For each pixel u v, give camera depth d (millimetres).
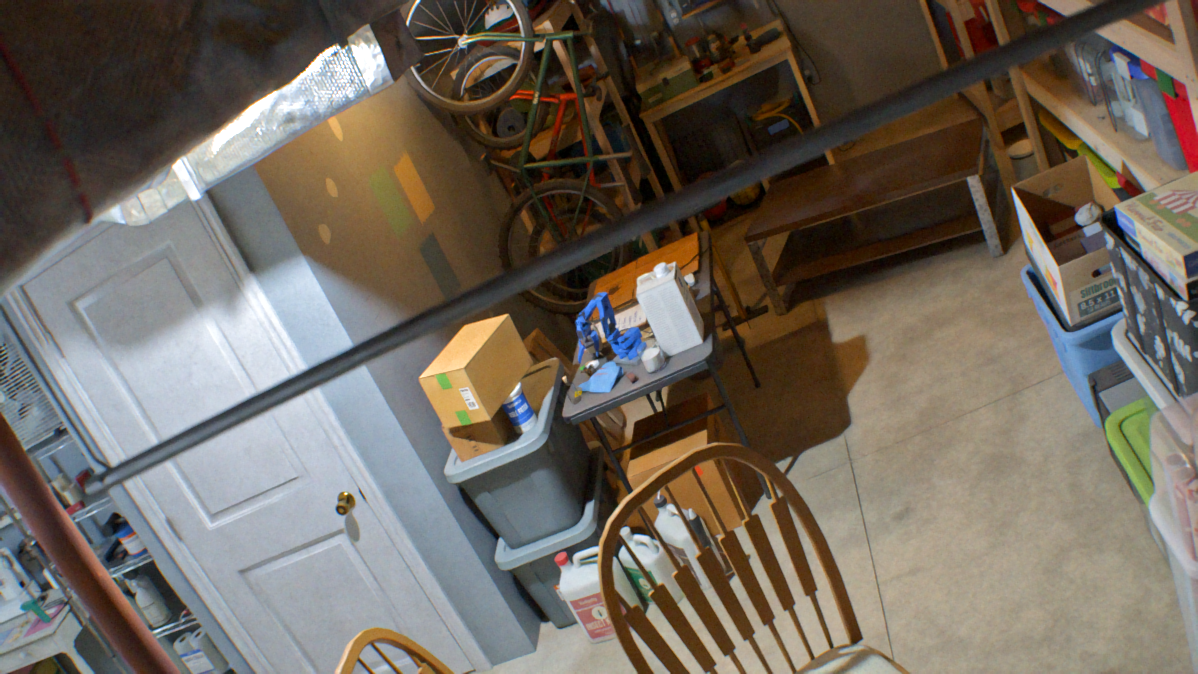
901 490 3714
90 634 5052
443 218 4653
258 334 3461
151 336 3494
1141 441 2736
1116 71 3566
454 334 4311
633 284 4532
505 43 5400
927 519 3511
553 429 3782
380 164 4191
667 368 3730
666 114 6595
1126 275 2423
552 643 3935
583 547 3796
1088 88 3962
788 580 3603
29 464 2050
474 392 3498
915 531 3491
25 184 792
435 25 5518
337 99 2706
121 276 3417
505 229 5068
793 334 5123
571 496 3781
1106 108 3789
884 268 5247
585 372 3961
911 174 4864
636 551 3758
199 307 3443
